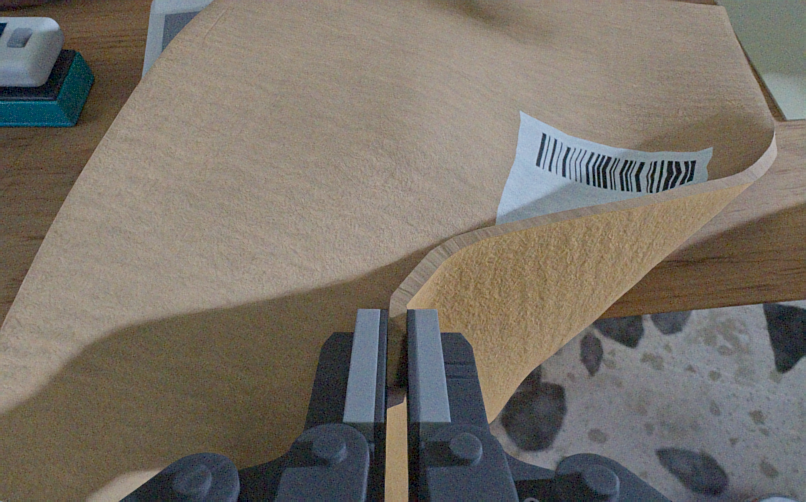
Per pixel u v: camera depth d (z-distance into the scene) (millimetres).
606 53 240
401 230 172
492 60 215
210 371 146
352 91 175
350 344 113
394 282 175
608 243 141
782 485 186
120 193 145
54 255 134
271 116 165
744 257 232
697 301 222
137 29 302
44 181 250
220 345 148
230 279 150
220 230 150
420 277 121
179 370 142
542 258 136
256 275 153
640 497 74
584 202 195
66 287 133
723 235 237
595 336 212
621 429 195
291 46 184
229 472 77
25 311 129
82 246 137
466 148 180
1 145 261
